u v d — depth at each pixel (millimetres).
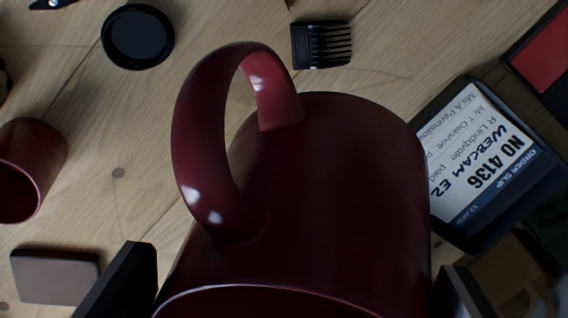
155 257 151
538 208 1463
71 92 516
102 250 620
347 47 518
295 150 164
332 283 121
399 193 159
